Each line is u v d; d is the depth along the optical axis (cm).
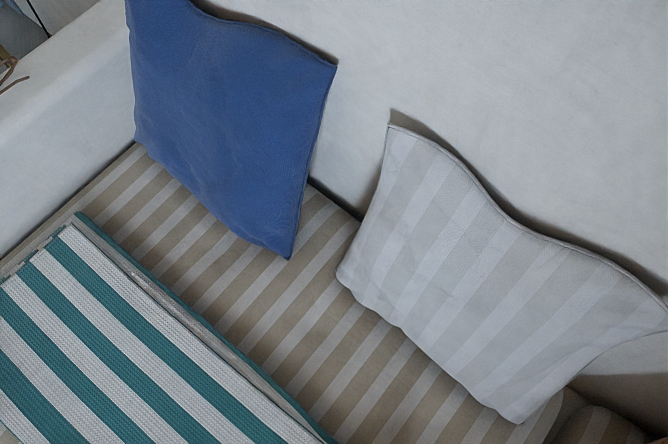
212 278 92.2
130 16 78.3
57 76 87.0
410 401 83.8
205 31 73.7
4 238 95.9
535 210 61.0
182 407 79.9
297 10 62.9
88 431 78.5
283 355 86.9
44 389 80.9
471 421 82.0
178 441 77.9
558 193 55.7
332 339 88.6
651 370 71.0
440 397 83.9
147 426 78.8
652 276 55.6
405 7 50.1
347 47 61.7
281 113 70.2
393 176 66.4
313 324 89.6
